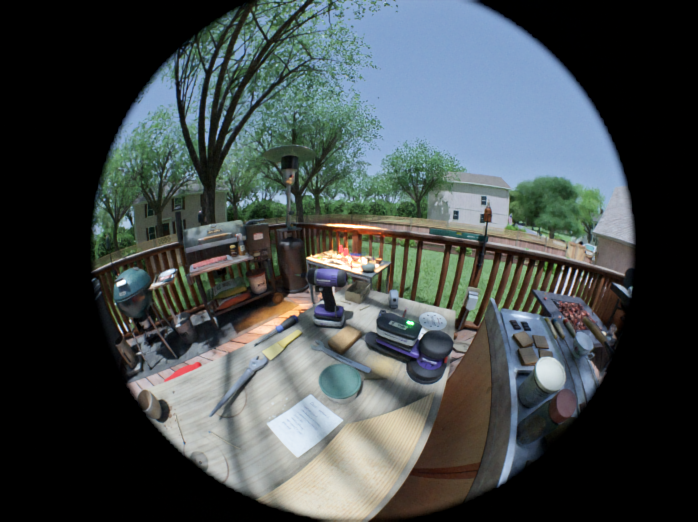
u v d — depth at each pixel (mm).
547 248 4350
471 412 184
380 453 110
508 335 292
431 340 314
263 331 1312
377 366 376
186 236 835
